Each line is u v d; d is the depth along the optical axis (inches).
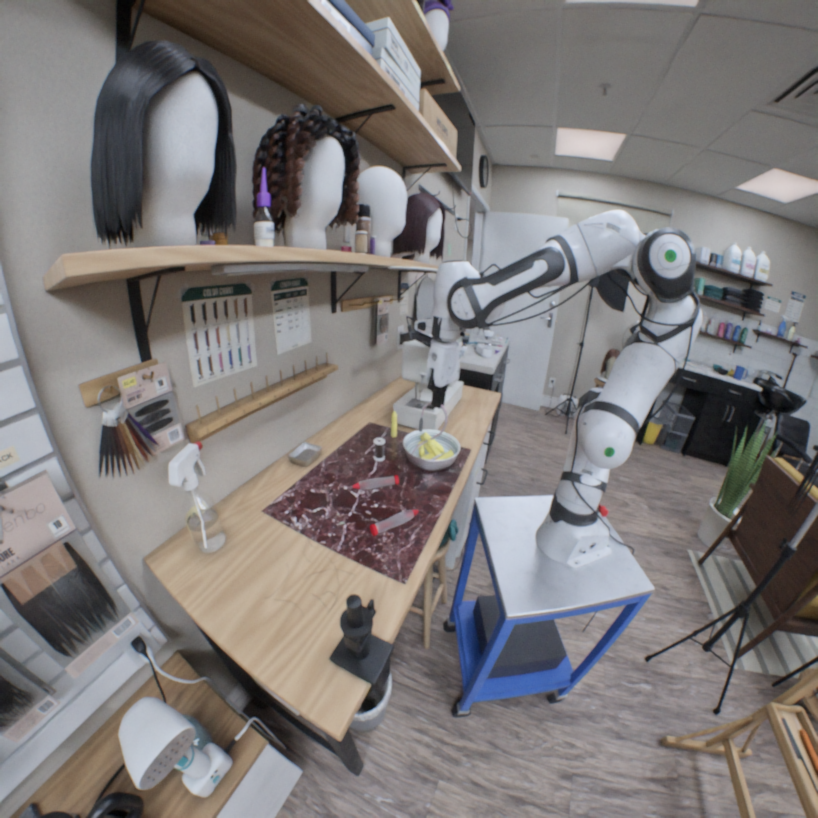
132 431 16.37
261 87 18.95
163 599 20.97
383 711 30.57
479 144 86.22
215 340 23.40
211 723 17.33
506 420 123.00
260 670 14.04
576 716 31.85
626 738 27.54
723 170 57.56
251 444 29.90
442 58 29.65
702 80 31.98
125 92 7.02
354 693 13.75
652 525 67.32
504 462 94.83
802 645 29.86
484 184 94.80
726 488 54.96
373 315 48.50
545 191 105.77
